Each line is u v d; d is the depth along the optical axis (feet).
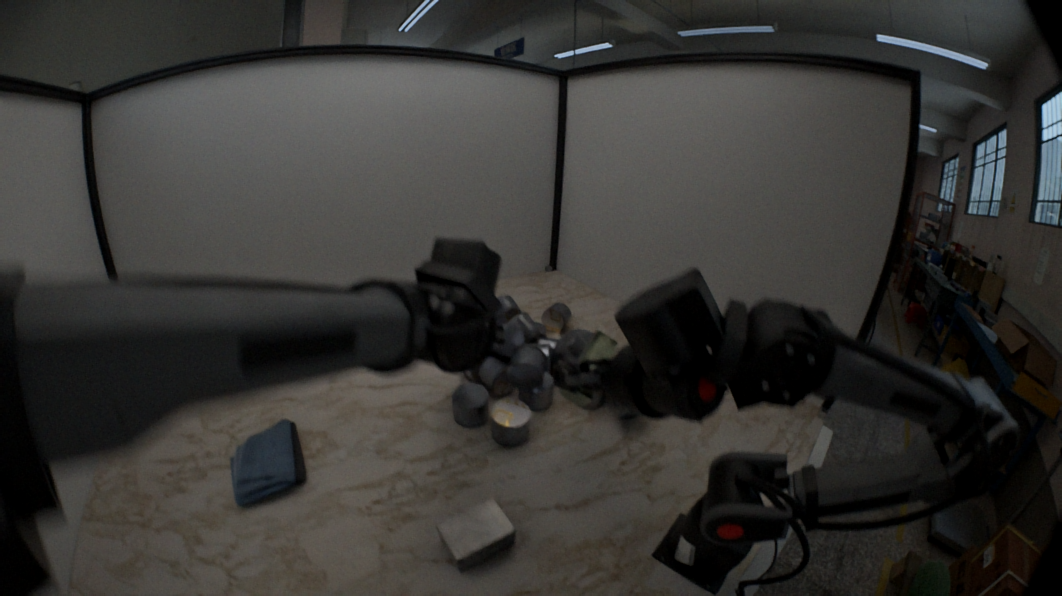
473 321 0.864
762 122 1.672
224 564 0.781
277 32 3.878
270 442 1.347
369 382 1.997
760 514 0.678
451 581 0.949
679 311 0.704
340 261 2.631
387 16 12.021
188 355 0.219
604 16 10.698
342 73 2.046
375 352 0.524
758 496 0.745
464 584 0.942
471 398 1.698
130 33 2.154
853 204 1.307
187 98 1.455
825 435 1.444
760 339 0.614
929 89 5.544
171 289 0.248
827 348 0.508
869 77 0.954
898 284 11.578
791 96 1.438
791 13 6.889
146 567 0.581
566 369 1.128
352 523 1.124
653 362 0.763
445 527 1.040
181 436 1.306
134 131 1.279
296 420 1.621
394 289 0.630
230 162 1.845
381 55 2.138
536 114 3.092
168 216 1.680
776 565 2.484
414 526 1.155
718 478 0.885
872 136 1.079
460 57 2.415
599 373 1.095
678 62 2.010
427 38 15.841
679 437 1.609
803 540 0.580
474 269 0.937
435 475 1.409
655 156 2.487
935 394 0.368
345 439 1.551
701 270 2.383
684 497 1.260
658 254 2.707
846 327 1.470
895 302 10.054
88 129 0.975
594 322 2.805
